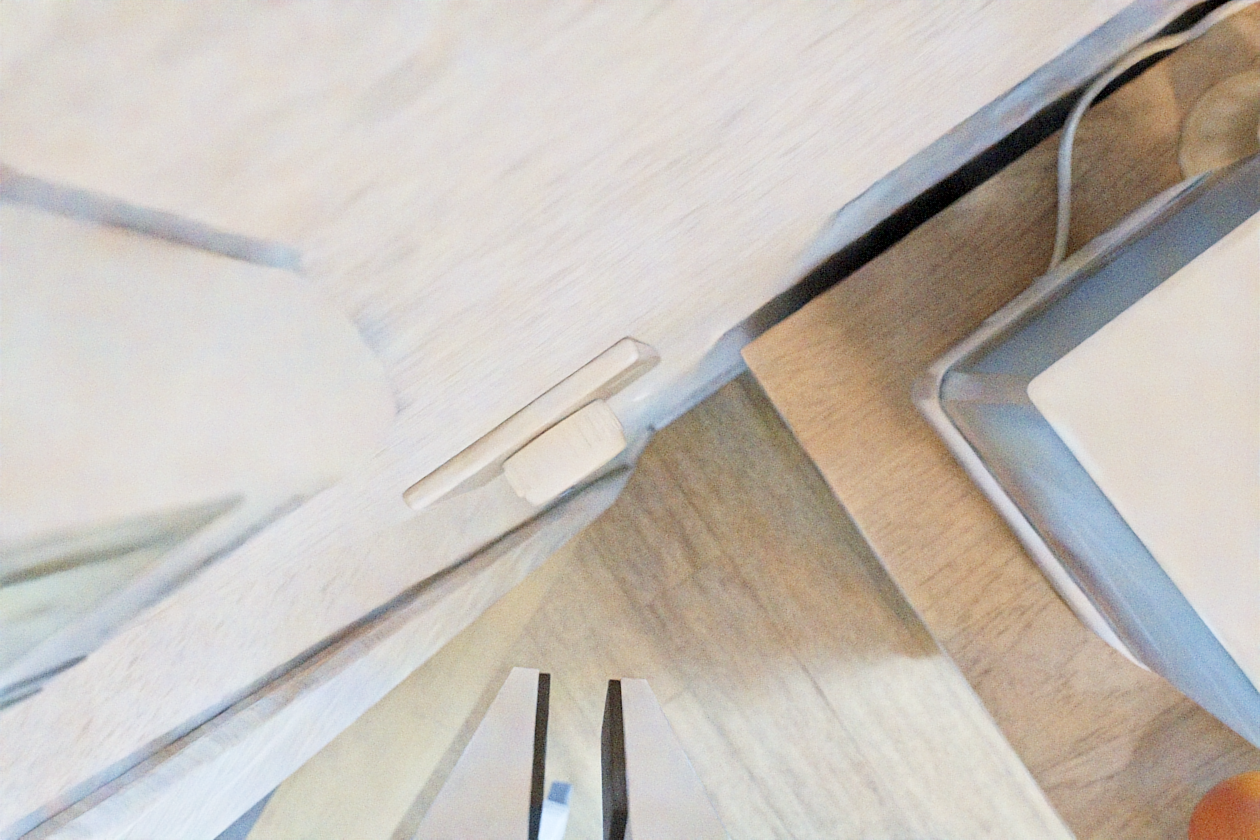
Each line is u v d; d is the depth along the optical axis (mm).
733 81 145
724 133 169
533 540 807
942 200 840
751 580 1476
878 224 616
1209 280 319
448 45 84
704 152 173
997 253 600
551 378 318
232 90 70
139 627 256
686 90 135
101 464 55
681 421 1480
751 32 130
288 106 77
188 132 72
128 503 61
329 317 94
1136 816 600
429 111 93
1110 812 601
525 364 260
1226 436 319
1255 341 318
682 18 111
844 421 610
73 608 71
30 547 54
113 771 300
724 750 1485
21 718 227
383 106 86
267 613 346
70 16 55
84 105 62
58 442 51
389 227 113
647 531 1488
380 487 301
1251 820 539
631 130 136
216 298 74
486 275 157
